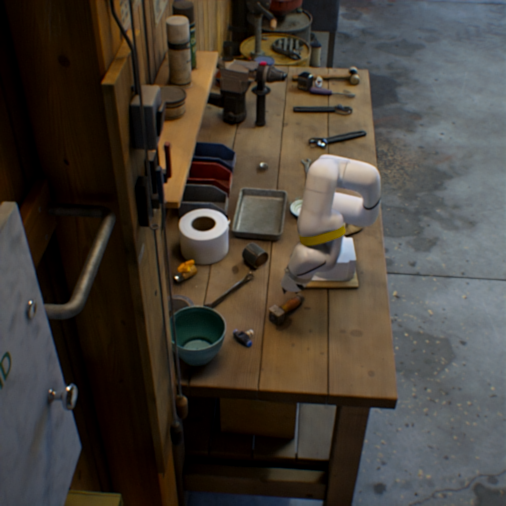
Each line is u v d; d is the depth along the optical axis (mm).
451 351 3122
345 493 2335
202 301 2122
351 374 1923
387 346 2002
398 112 4694
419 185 4070
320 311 2100
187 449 2404
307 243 1847
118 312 1439
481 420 2848
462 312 3305
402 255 3603
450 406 2897
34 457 847
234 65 2741
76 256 1345
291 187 2571
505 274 3511
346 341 2013
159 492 1890
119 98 1101
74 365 1495
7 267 732
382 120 4612
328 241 1879
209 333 1985
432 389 2961
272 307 2054
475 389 2966
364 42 5499
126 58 1134
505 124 4606
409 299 3363
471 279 3478
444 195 4001
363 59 5276
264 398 1902
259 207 2470
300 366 1940
